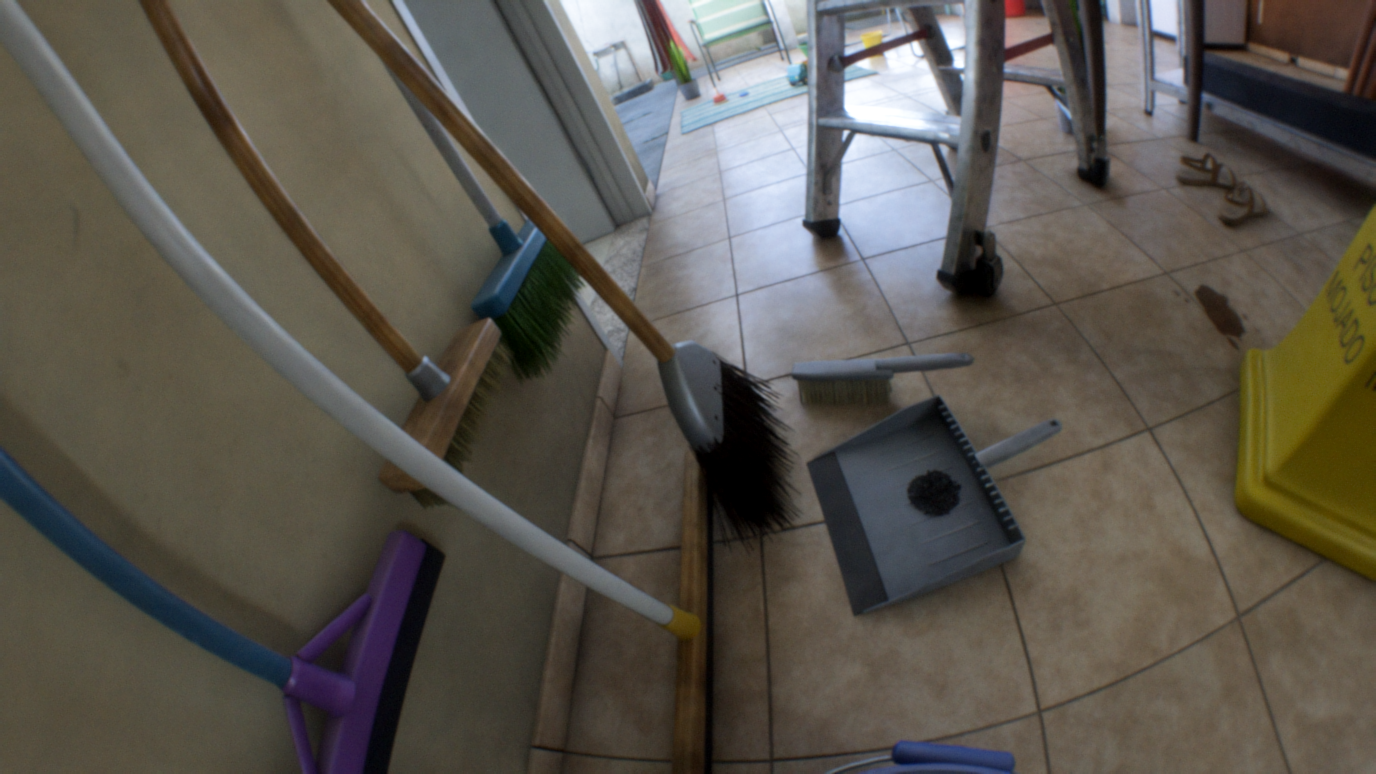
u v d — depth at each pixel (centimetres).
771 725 43.7
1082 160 78.8
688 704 43.8
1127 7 164.8
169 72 19.2
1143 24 70.2
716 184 159.8
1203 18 45.8
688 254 127.9
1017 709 33.1
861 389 71.7
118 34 13.0
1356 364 12.8
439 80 58.7
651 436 83.7
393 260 46.6
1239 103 53.7
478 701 40.7
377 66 46.2
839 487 61.1
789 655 48.7
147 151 18.8
